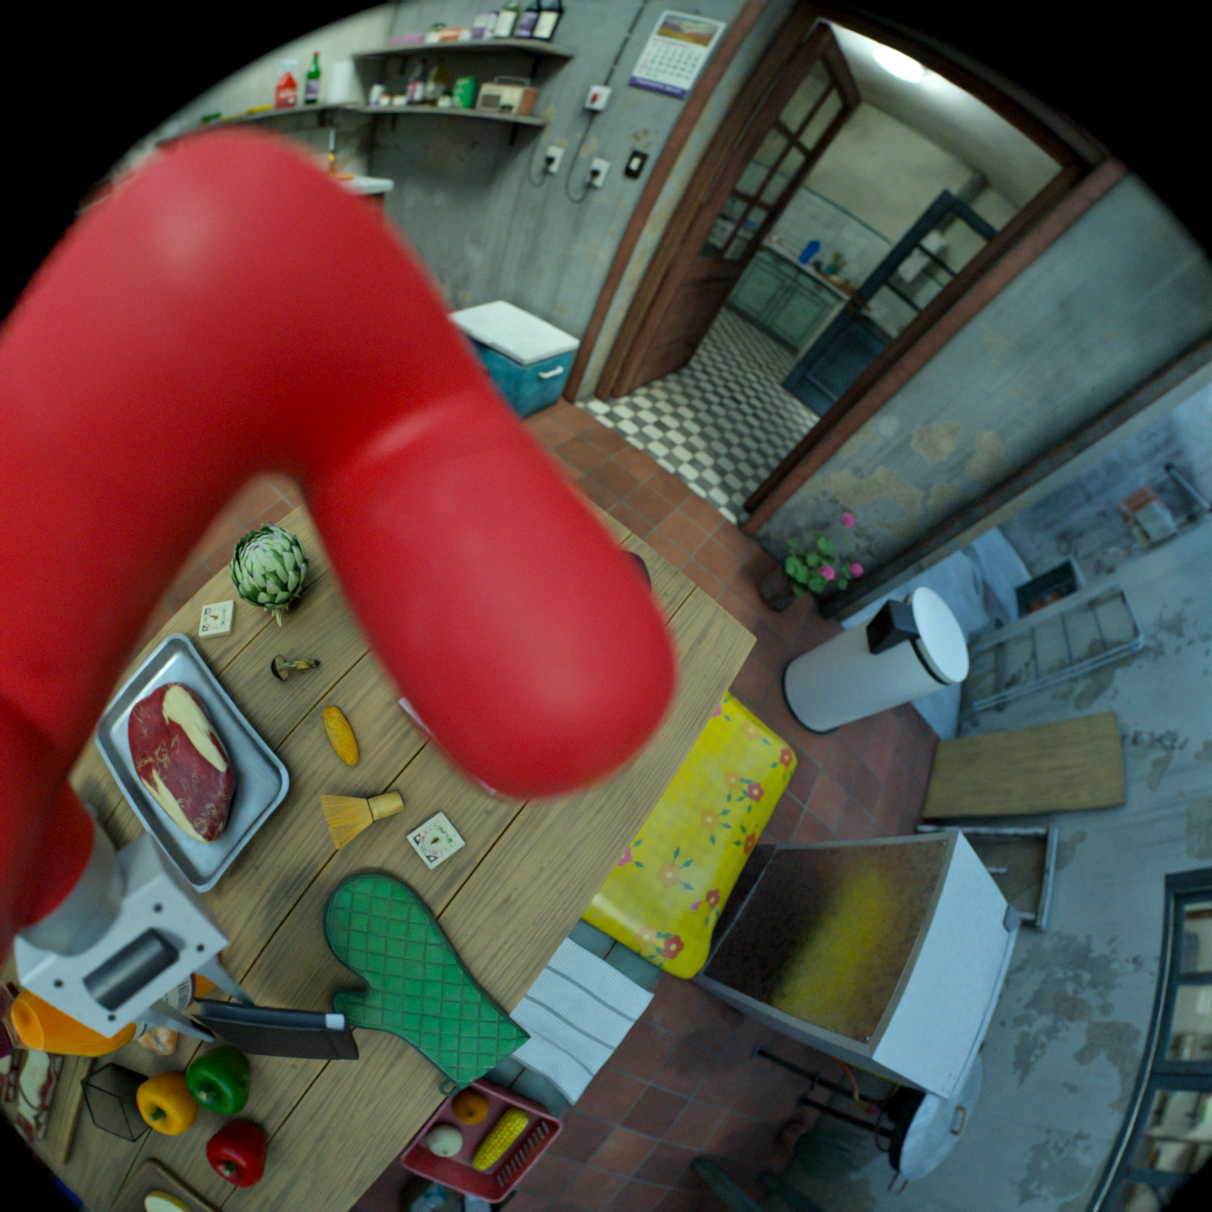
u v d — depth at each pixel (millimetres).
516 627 86
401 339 64
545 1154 902
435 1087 382
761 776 1019
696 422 2161
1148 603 1147
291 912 395
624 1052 1108
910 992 538
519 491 92
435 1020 395
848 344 2232
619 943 803
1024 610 3515
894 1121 760
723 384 2463
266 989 349
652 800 601
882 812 1766
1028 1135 516
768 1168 1072
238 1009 204
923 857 725
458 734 94
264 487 1209
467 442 91
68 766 57
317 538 105
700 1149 1044
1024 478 935
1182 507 1995
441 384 85
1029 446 889
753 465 2205
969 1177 549
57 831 75
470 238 1239
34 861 60
